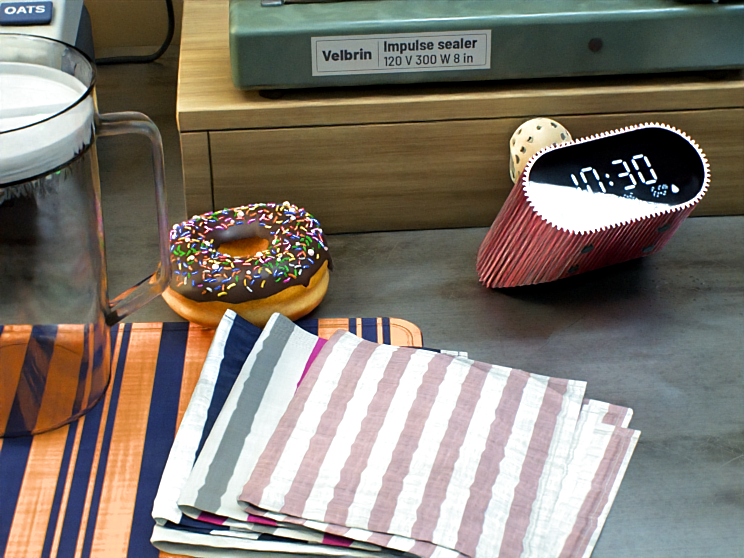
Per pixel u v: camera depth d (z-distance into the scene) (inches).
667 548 32.98
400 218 43.12
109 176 46.05
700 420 36.41
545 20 40.69
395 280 41.36
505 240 39.41
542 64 41.27
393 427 34.99
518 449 35.00
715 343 38.85
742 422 36.33
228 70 42.92
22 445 35.80
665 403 36.95
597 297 40.56
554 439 35.55
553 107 41.69
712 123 42.21
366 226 43.18
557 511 33.75
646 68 41.52
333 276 41.56
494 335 39.28
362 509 32.79
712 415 36.56
